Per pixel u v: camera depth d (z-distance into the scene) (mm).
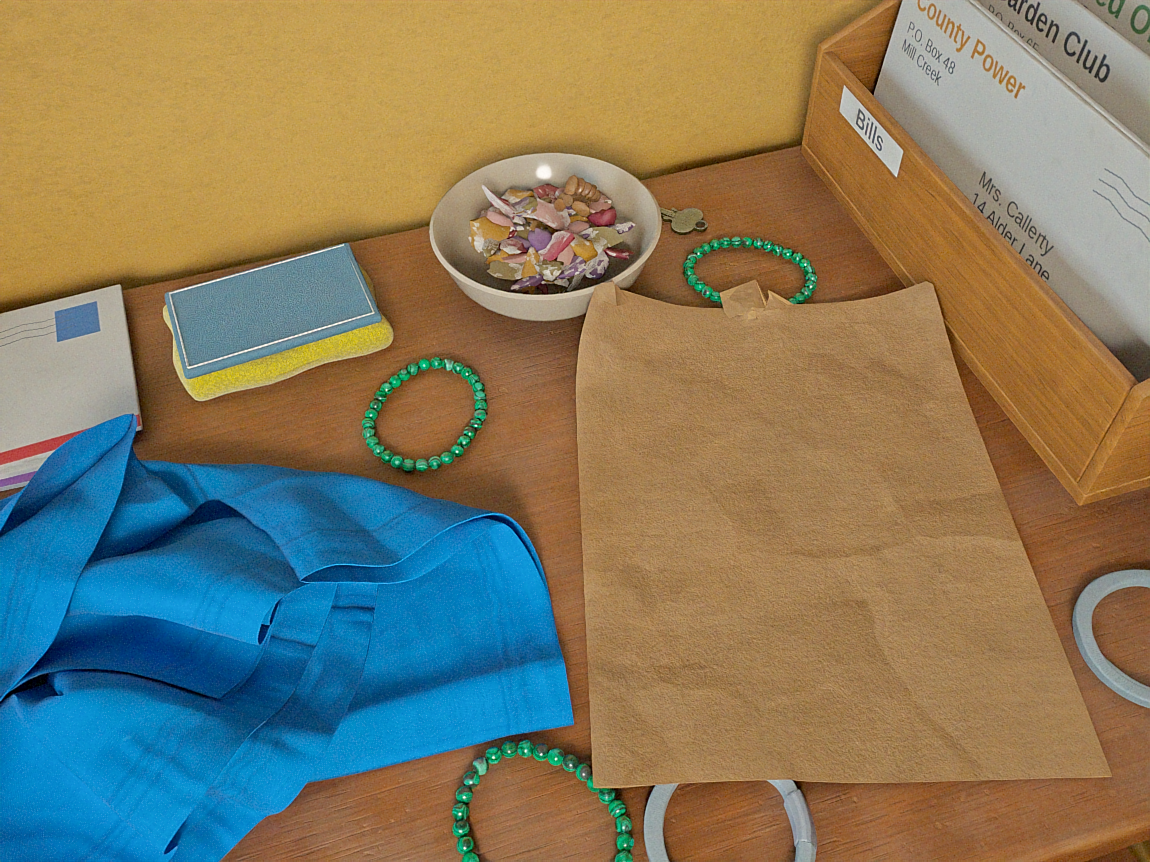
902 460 451
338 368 501
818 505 437
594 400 476
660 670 389
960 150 506
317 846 353
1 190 521
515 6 529
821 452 455
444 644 398
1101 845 349
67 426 470
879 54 561
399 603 411
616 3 544
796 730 370
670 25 563
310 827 357
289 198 571
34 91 490
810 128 583
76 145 515
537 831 353
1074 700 376
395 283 540
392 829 355
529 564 408
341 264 519
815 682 383
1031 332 435
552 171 552
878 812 354
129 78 499
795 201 574
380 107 547
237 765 346
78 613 384
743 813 355
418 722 370
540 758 366
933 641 393
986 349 469
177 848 348
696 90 598
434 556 404
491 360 501
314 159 558
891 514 432
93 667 361
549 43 549
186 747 338
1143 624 397
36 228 541
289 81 522
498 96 563
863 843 347
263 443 471
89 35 479
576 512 440
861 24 544
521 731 373
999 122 476
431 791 364
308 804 362
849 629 398
